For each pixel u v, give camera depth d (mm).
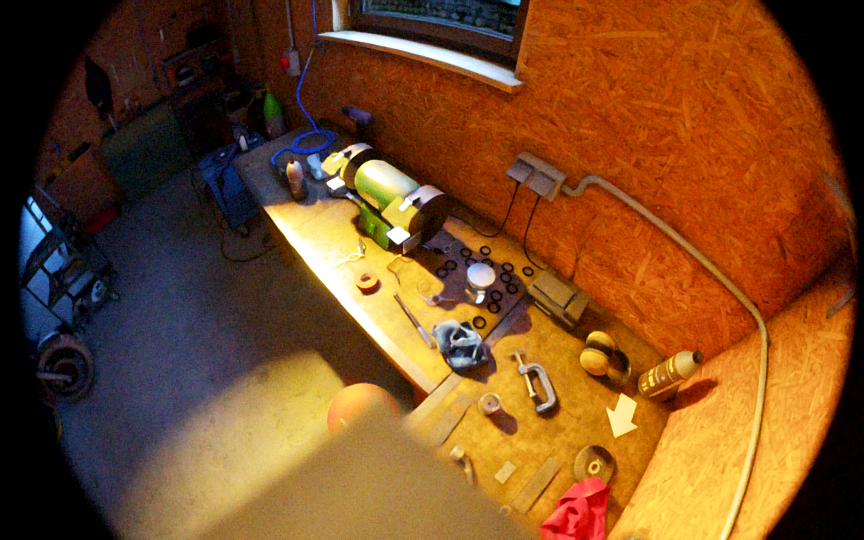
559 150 756
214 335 1605
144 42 1482
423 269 973
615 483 598
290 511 82
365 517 86
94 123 1506
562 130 712
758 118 314
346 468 97
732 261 516
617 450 655
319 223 1058
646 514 459
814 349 252
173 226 2120
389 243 985
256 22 1479
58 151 1182
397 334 833
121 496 776
